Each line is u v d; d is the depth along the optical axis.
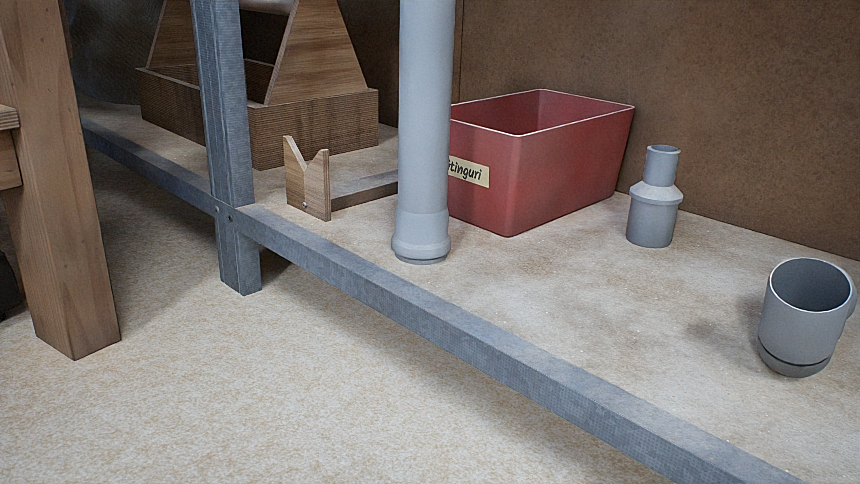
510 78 0.967
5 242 0.967
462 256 0.684
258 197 0.828
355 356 0.721
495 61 0.979
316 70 0.940
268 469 0.560
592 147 0.782
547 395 0.496
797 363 0.461
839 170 0.691
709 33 0.749
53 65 0.602
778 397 0.476
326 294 0.850
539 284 0.630
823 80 0.680
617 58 0.838
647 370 0.503
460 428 0.616
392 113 1.175
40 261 0.663
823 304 0.469
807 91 0.693
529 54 0.932
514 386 0.520
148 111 1.153
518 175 0.694
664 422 0.445
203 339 0.743
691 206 0.819
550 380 0.490
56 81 0.607
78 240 0.664
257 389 0.662
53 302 0.676
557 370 0.498
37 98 0.598
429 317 0.574
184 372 0.685
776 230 0.753
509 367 0.518
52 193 0.631
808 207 0.722
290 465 0.566
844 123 0.676
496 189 0.714
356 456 0.578
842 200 0.696
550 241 0.727
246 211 0.780
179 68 1.191
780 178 0.735
